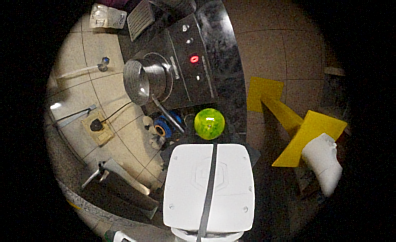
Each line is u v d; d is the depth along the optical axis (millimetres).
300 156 238
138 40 268
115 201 164
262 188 1990
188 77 239
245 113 292
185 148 106
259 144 1249
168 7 113
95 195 98
